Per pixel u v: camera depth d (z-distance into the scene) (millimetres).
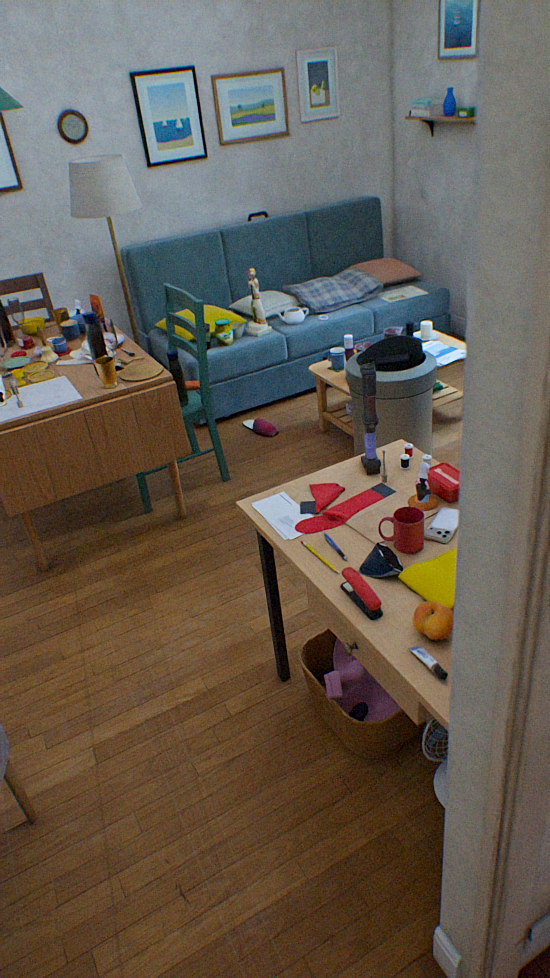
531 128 659
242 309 4410
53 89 3825
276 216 4633
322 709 2260
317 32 4403
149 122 4127
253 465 3728
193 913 1810
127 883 1891
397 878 1839
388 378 3004
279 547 1882
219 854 1937
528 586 888
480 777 1189
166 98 4117
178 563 3065
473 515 951
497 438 853
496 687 1019
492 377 824
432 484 2012
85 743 2294
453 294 4986
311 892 1828
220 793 2096
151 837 1996
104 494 3610
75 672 2567
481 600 1004
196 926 1782
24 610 2888
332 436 3925
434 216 4884
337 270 4950
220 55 4176
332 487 2093
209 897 1840
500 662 986
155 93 4076
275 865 1897
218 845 1959
